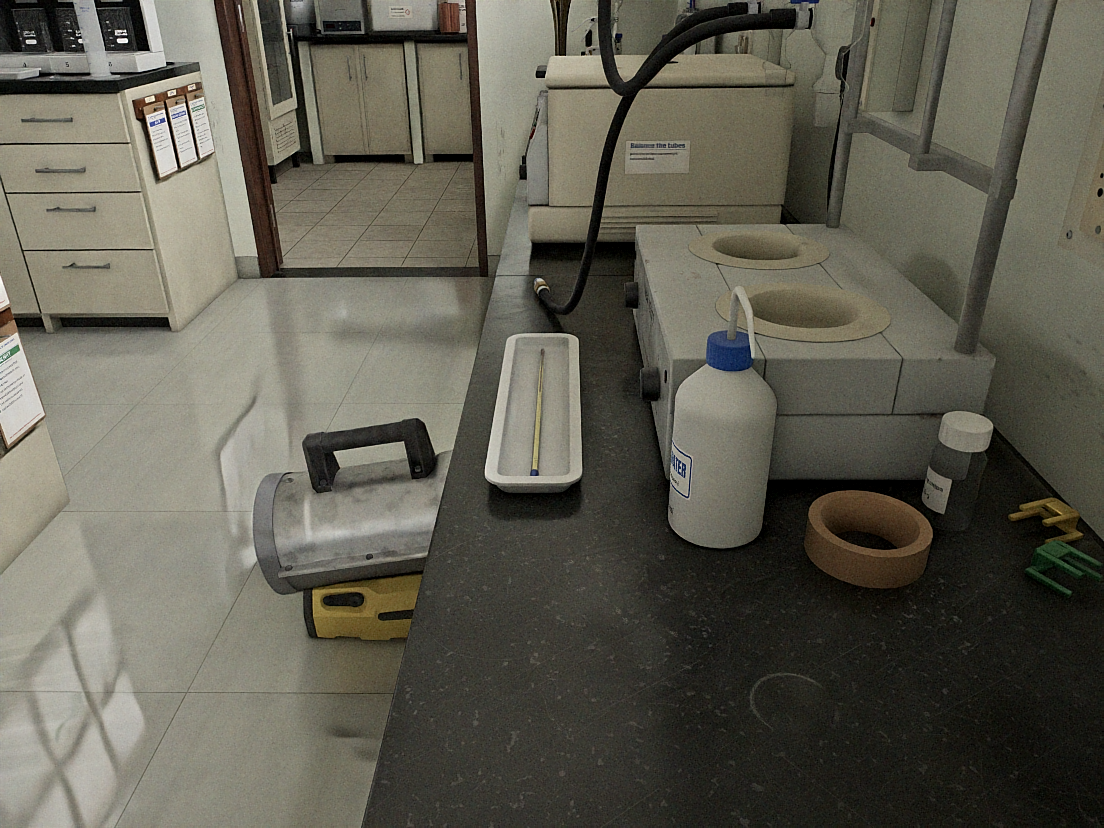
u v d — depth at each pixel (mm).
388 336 3164
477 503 728
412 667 555
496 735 504
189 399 2703
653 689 535
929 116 700
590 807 460
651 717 515
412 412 2605
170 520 2095
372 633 1674
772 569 643
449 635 582
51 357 3020
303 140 6590
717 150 1321
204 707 1553
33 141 2891
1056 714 514
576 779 476
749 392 617
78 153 2906
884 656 559
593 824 450
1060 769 478
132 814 1355
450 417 2573
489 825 451
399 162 6193
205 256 3457
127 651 1685
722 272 887
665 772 479
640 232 1029
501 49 3363
